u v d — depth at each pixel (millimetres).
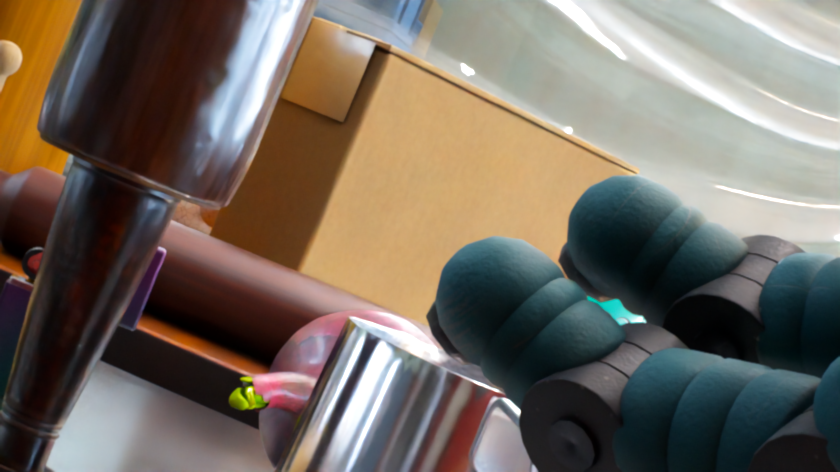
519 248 174
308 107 1057
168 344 894
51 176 954
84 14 473
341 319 688
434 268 1127
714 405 160
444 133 1094
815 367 170
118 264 479
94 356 486
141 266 485
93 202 476
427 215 1106
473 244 176
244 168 484
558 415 169
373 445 465
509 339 171
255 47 469
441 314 175
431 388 462
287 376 655
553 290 172
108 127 462
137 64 461
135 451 654
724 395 160
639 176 183
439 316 177
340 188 1042
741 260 178
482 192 1138
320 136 1049
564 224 1213
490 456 458
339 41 1055
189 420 759
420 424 462
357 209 1059
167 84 461
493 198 1148
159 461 655
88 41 468
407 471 461
